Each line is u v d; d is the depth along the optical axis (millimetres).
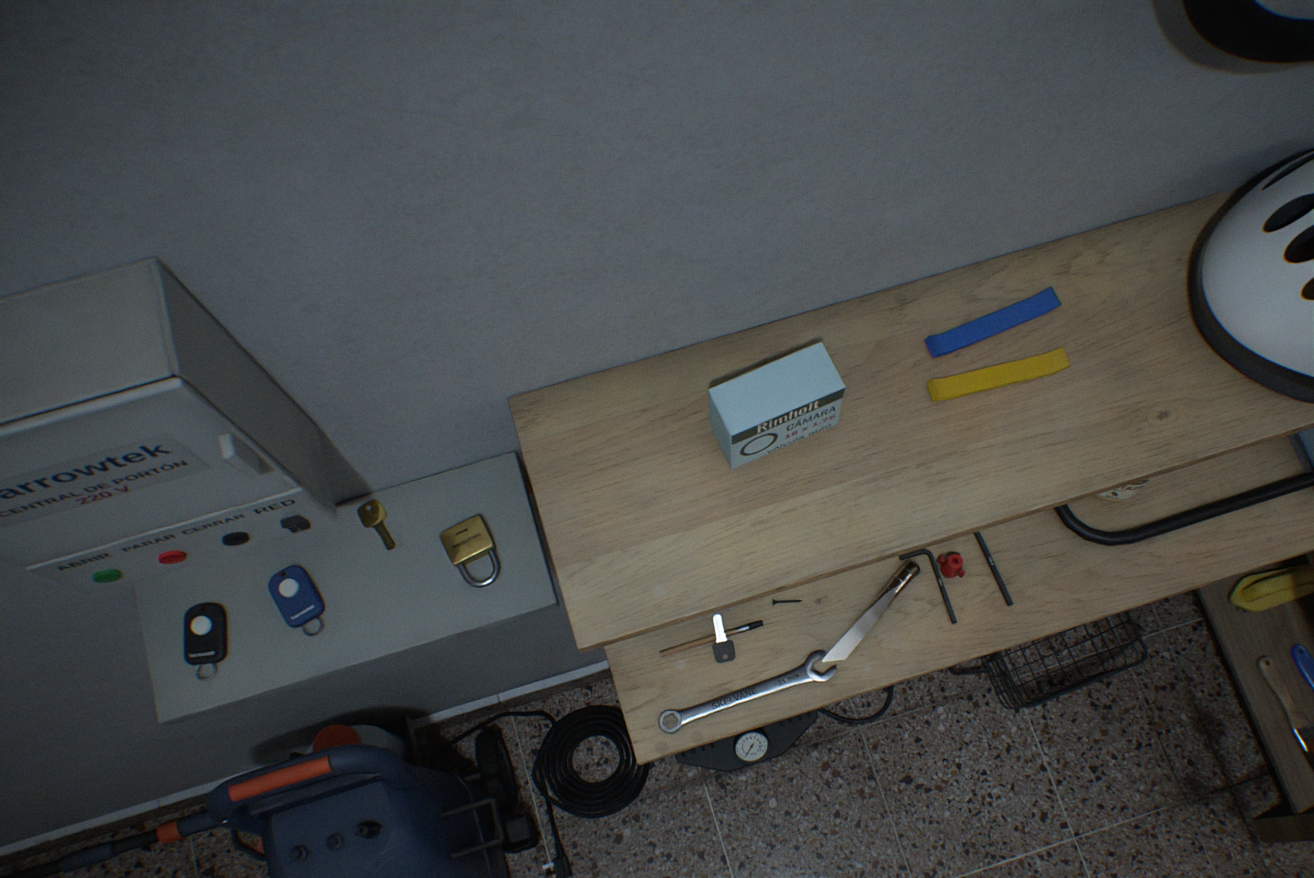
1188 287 952
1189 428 917
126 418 625
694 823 2030
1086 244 963
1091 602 1216
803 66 652
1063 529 1239
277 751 1893
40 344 617
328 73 548
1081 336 940
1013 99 749
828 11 615
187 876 2008
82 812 1875
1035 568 1227
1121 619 2129
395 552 1005
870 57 663
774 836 2023
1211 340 912
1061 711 2082
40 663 1173
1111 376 930
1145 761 2057
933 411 922
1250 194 896
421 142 614
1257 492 1228
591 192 703
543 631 1685
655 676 1196
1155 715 2080
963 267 958
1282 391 911
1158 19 715
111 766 1653
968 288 952
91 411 609
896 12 633
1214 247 883
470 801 1824
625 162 685
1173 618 2129
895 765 2057
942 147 777
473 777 1979
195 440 671
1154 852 2014
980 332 936
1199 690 2092
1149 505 1246
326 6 511
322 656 980
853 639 1201
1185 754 2060
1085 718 2079
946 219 875
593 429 919
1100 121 809
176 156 569
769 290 895
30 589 996
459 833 1704
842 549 891
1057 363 926
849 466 909
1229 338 882
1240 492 1250
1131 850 2015
